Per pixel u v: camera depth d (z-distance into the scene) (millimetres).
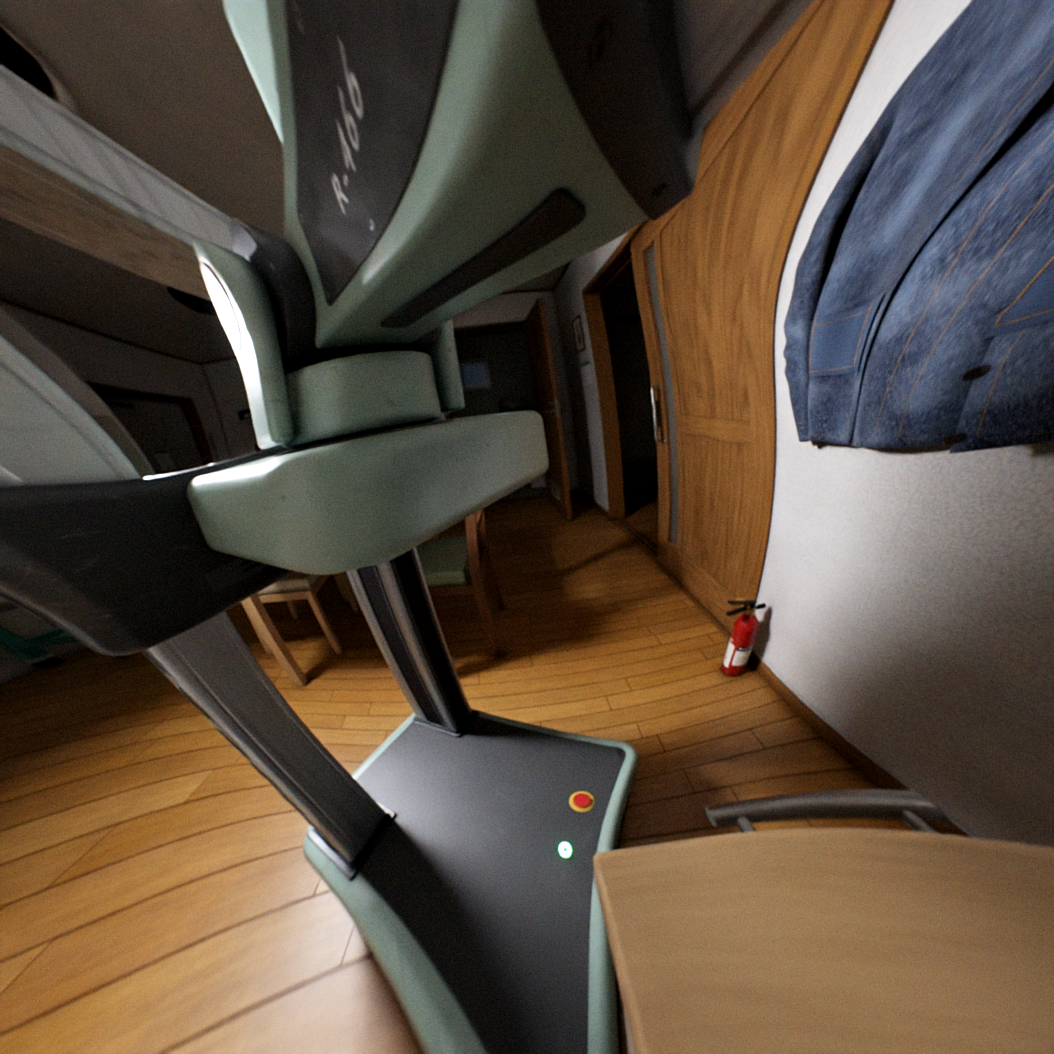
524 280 182
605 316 3023
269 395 208
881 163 518
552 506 3414
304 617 1856
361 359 225
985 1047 86
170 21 990
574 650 1420
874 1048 84
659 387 1584
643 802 723
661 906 97
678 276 1109
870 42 604
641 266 1329
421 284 163
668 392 1545
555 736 747
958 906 100
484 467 304
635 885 100
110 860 768
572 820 526
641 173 107
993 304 430
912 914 98
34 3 1001
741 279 839
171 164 1261
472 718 822
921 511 542
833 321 572
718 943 92
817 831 110
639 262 1333
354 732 1043
